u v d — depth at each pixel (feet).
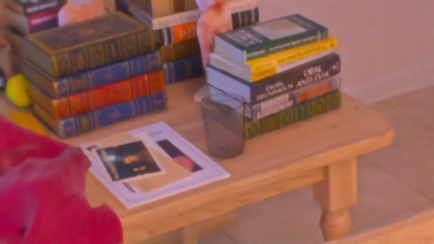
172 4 7.408
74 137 6.962
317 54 6.898
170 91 7.521
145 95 7.125
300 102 6.893
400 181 11.263
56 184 5.830
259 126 6.767
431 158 11.672
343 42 12.534
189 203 6.180
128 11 8.485
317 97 6.978
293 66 6.804
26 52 7.754
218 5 7.101
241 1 7.622
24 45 7.692
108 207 6.042
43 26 7.725
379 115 6.966
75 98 6.870
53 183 5.819
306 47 6.778
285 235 10.455
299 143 6.682
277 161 6.488
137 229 6.435
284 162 6.471
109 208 6.036
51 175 5.836
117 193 6.233
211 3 7.054
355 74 12.790
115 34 6.960
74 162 6.043
